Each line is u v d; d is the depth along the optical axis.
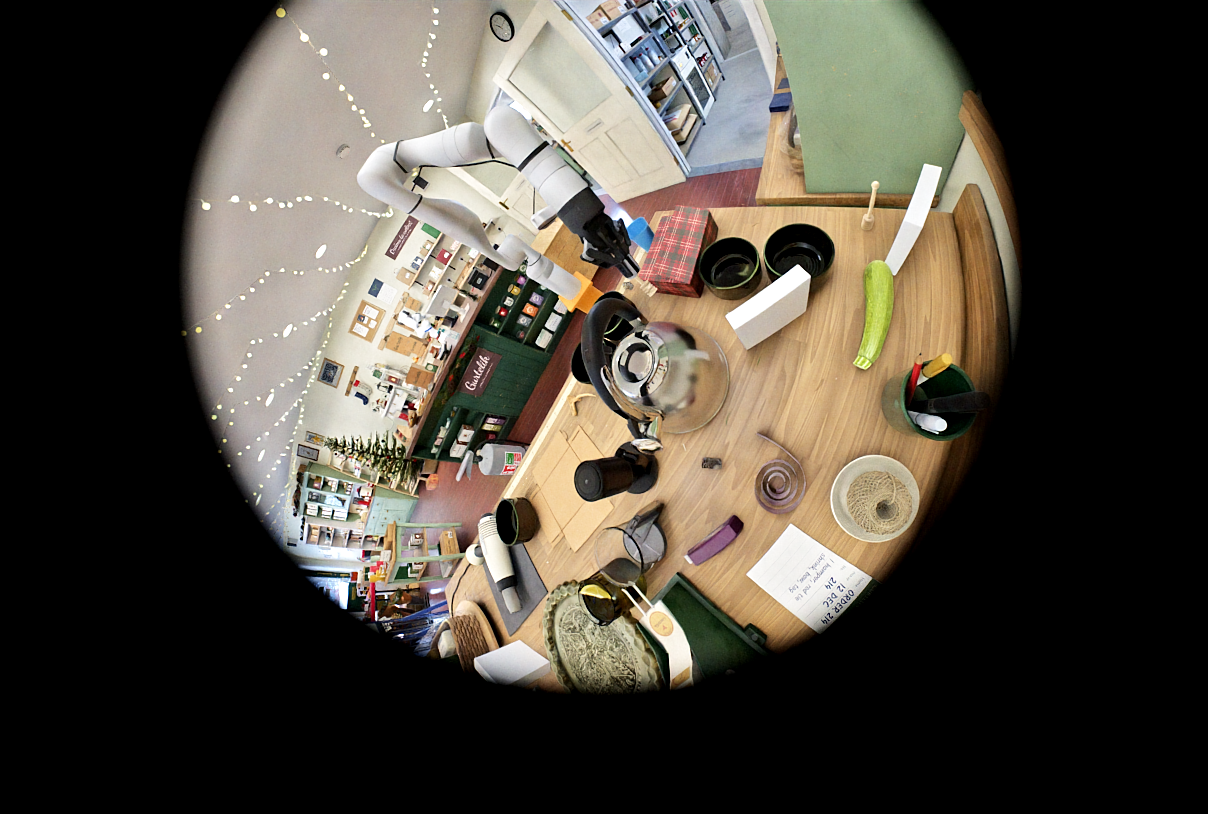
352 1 0.338
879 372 0.182
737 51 3.013
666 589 0.178
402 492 2.422
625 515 0.303
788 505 0.177
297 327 1.279
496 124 0.279
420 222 2.661
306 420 1.735
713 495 0.247
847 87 0.203
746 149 1.734
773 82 0.936
